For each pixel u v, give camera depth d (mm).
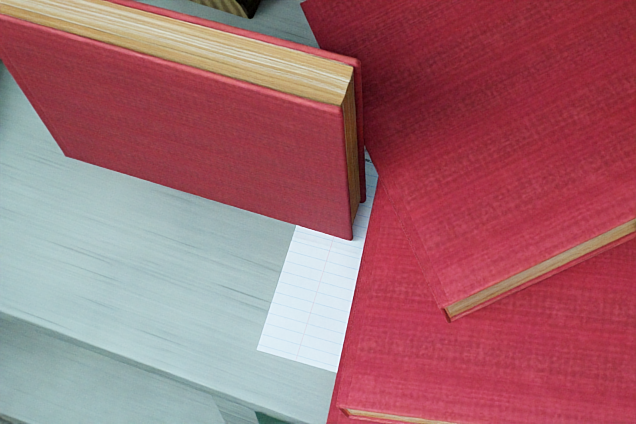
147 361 783
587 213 667
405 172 704
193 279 800
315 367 778
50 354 1407
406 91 722
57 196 822
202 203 817
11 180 827
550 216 672
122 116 715
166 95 660
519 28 717
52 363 1403
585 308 677
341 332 785
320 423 767
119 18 631
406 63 728
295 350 782
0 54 682
